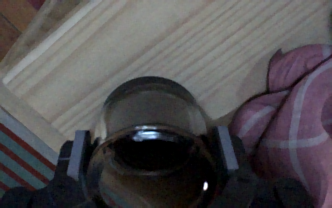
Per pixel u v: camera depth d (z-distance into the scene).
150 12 0.243
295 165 0.230
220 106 0.273
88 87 0.263
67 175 0.201
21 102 0.301
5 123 1.136
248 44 0.254
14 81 0.259
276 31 0.251
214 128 0.231
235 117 0.263
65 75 0.258
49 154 1.188
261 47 0.255
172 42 0.252
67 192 0.190
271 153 0.244
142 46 0.252
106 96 0.266
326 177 0.222
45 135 0.315
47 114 0.270
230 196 0.187
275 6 0.244
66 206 0.183
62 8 0.433
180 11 0.243
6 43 1.039
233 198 0.186
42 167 1.207
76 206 0.177
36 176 1.221
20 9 1.003
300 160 0.226
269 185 0.200
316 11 0.247
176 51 0.254
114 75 0.260
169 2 0.240
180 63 0.258
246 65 0.260
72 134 0.278
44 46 0.250
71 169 0.204
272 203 0.193
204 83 0.265
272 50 0.257
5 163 1.196
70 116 0.272
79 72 0.258
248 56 0.258
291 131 0.228
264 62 0.260
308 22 0.249
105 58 0.254
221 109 0.274
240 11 0.245
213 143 0.237
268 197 0.194
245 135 0.259
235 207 0.175
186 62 0.258
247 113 0.257
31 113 0.306
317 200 0.227
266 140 0.249
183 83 0.264
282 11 0.246
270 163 0.248
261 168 0.258
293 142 0.227
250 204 0.197
